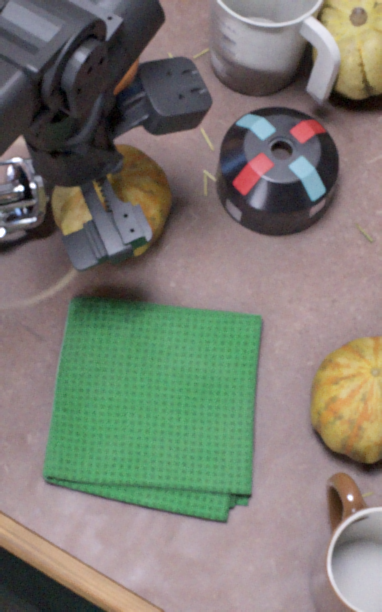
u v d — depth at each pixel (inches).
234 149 38.43
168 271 39.01
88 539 35.67
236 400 37.02
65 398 36.67
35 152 31.76
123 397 36.88
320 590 33.40
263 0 41.57
